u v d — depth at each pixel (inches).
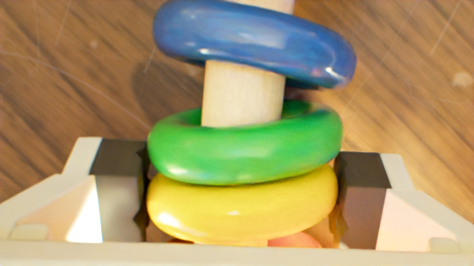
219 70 4.26
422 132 5.55
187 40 3.83
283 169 4.15
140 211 4.70
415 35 5.25
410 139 5.58
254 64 3.86
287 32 3.79
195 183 4.23
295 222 4.36
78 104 5.48
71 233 4.19
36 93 5.44
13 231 3.57
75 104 5.48
